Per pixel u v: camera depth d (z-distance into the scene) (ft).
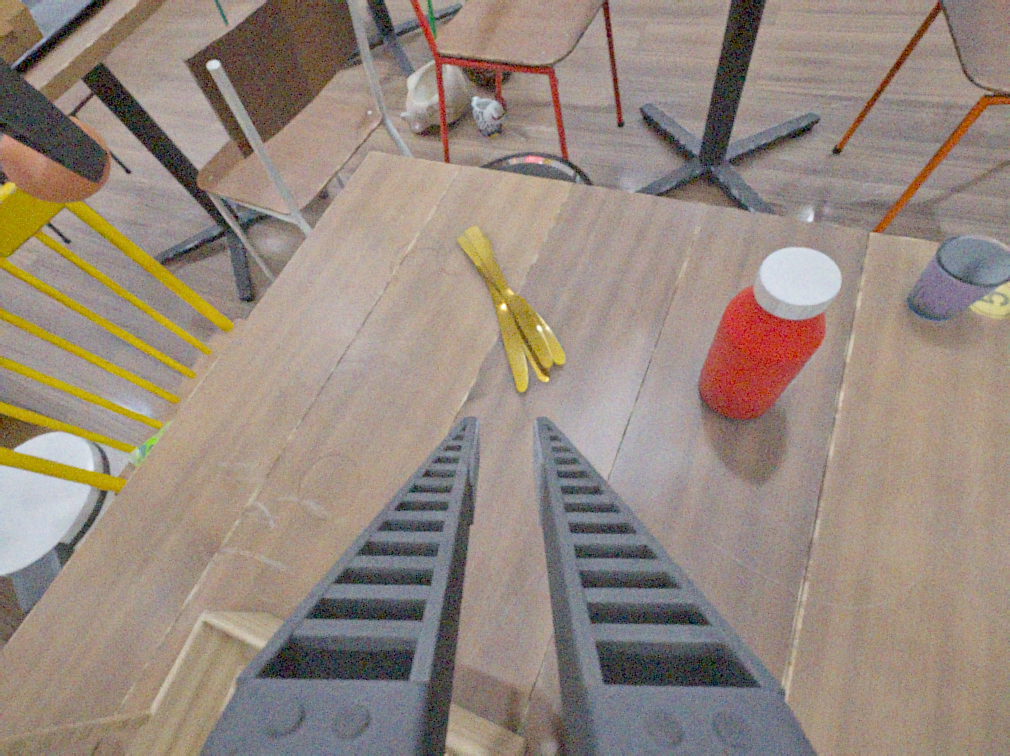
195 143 6.988
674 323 1.403
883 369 1.228
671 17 6.153
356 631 0.256
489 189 1.811
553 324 1.482
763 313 0.927
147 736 0.969
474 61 4.096
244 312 5.221
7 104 0.733
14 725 1.243
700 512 1.158
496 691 1.072
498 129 5.742
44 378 2.384
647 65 5.809
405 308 1.626
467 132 5.891
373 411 1.465
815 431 1.192
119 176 6.979
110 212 6.600
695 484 1.189
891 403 1.187
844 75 5.101
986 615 0.968
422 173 1.928
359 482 1.367
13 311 6.015
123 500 1.493
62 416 5.042
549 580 0.398
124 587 1.359
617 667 0.255
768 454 1.188
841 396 1.219
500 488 1.280
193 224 6.114
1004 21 3.020
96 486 2.589
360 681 0.225
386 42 6.896
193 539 1.386
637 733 0.201
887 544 1.055
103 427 4.864
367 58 3.443
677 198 4.777
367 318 1.639
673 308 1.427
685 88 5.490
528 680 1.069
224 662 1.126
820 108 4.954
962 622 0.970
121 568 1.388
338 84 6.967
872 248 1.390
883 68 5.038
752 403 1.138
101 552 1.425
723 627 0.255
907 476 1.108
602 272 1.536
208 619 1.039
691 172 4.652
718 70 3.915
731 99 4.031
